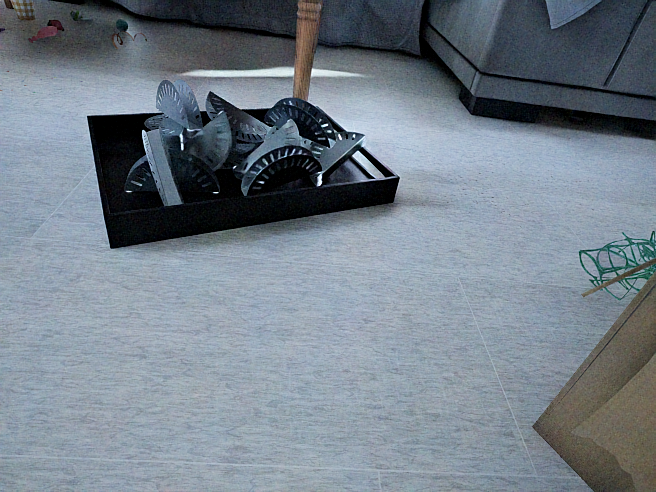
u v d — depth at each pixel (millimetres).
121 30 1520
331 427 448
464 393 504
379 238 732
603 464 416
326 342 537
